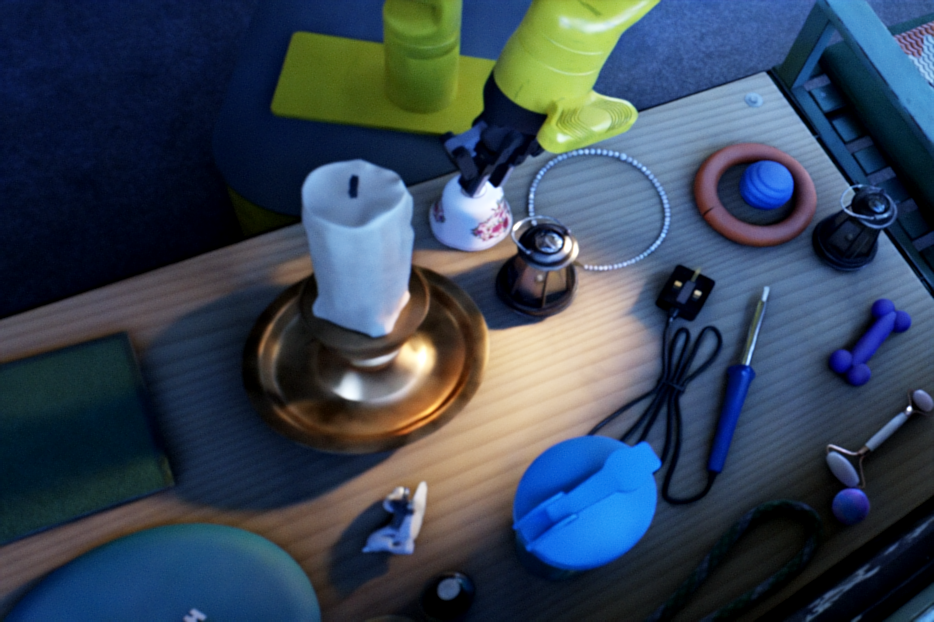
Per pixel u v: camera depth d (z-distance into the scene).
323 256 0.655
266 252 0.920
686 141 1.153
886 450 1.045
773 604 0.924
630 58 1.986
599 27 0.757
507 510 0.882
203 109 1.621
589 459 0.744
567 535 0.714
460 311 0.928
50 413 0.788
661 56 2.017
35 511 0.751
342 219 0.621
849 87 1.546
